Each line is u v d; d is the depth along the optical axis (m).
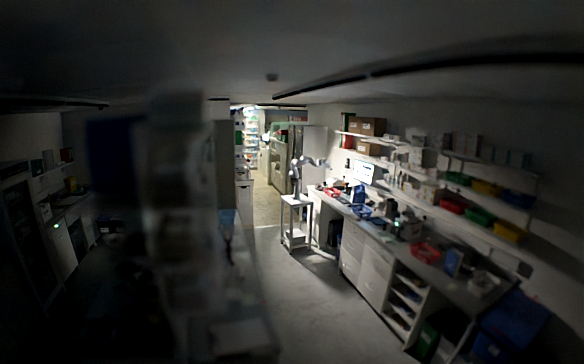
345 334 2.138
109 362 0.825
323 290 2.850
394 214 2.594
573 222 0.905
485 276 1.443
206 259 0.885
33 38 0.399
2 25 0.248
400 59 0.967
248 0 0.513
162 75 1.453
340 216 3.803
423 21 0.538
